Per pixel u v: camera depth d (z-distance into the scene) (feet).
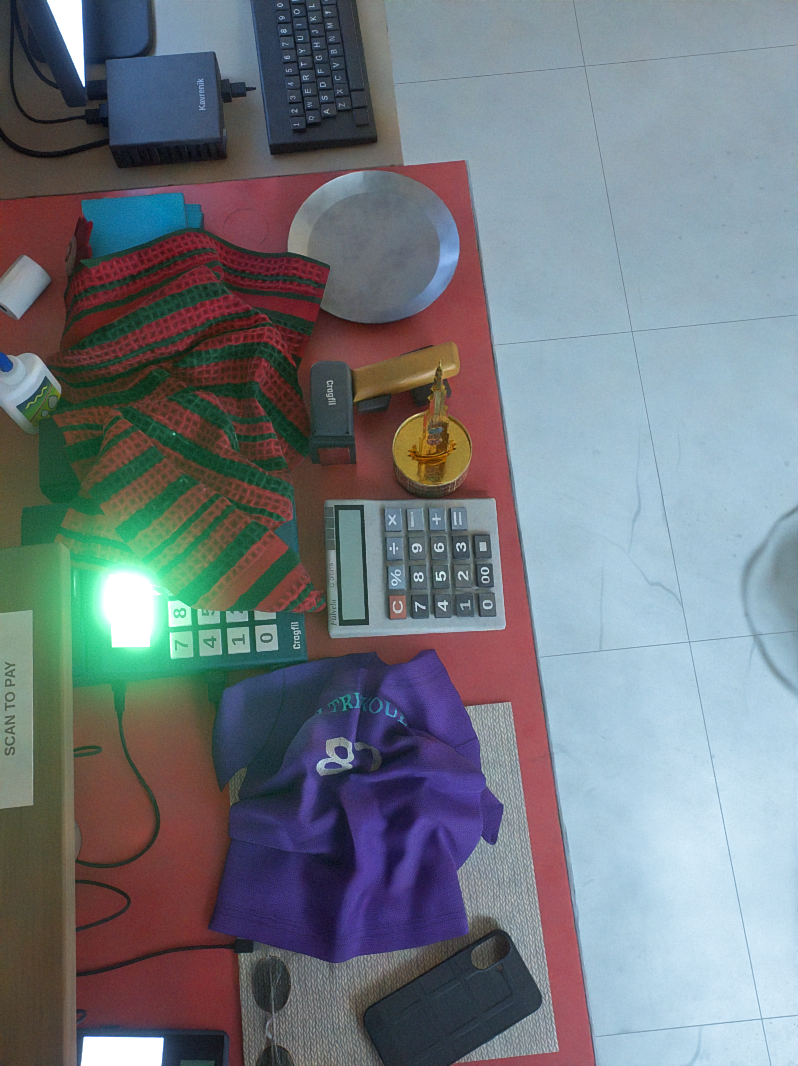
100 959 3.152
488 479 3.572
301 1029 3.086
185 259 3.648
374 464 3.588
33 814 1.683
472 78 7.143
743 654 6.047
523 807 3.258
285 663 3.348
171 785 3.291
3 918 1.640
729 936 5.627
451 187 3.890
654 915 5.655
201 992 3.126
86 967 3.146
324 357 3.699
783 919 5.651
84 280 3.533
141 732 3.337
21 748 1.707
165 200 3.714
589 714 5.952
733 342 6.595
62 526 3.260
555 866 3.223
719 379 6.525
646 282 6.713
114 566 3.252
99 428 3.484
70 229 3.841
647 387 6.511
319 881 3.152
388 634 3.385
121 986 3.131
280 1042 3.076
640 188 6.904
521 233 6.814
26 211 3.862
